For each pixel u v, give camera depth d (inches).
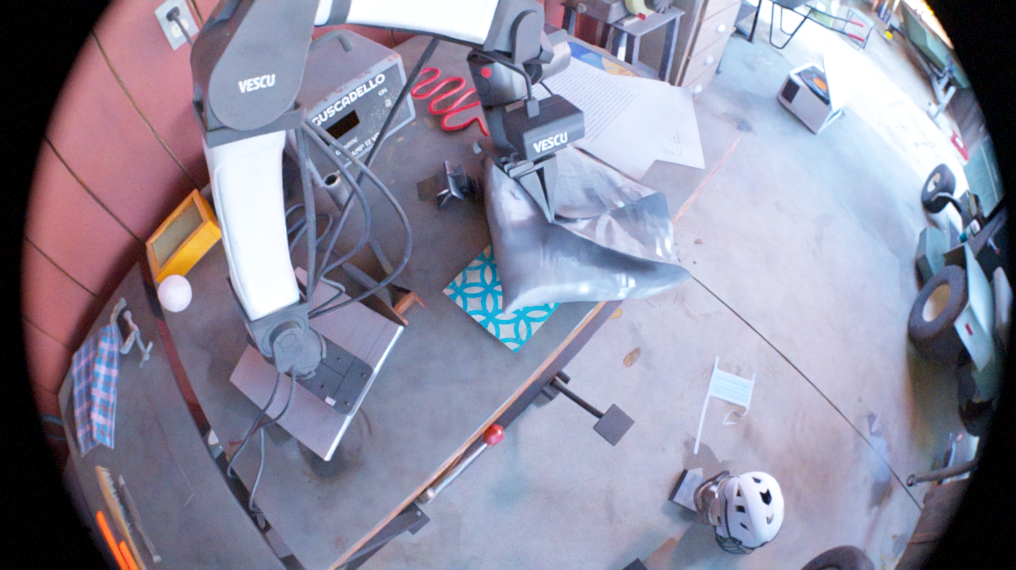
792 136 69.36
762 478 37.20
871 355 48.85
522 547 40.85
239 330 19.44
